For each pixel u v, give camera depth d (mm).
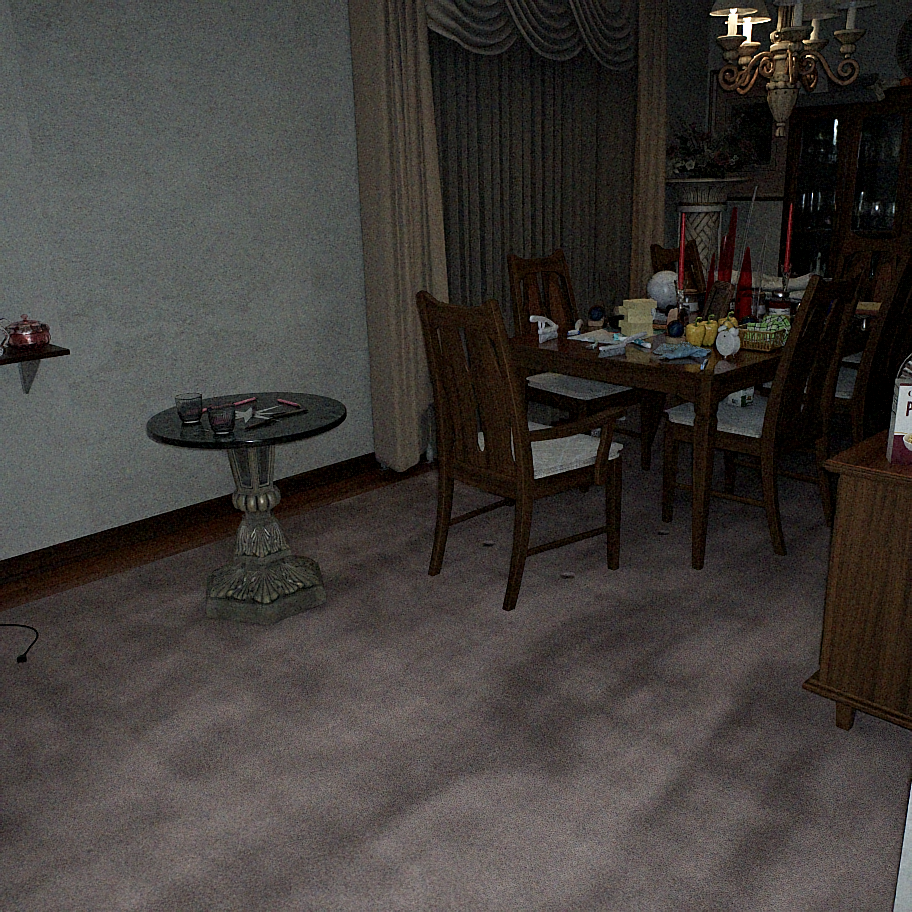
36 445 3408
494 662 2732
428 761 2280
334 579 3328
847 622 2193
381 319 4273
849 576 2163
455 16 4058
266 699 2573
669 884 1866
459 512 3950
